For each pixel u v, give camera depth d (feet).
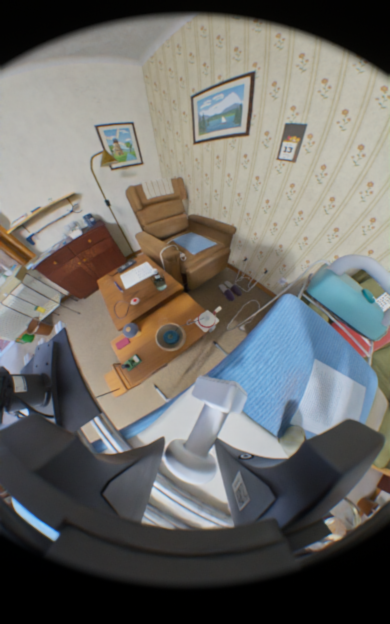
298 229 1.860
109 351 3.201
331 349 0.437
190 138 1.525
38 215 1.839
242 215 2.706
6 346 3.089
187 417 0.368
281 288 3.336
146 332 1.691
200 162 2.084
